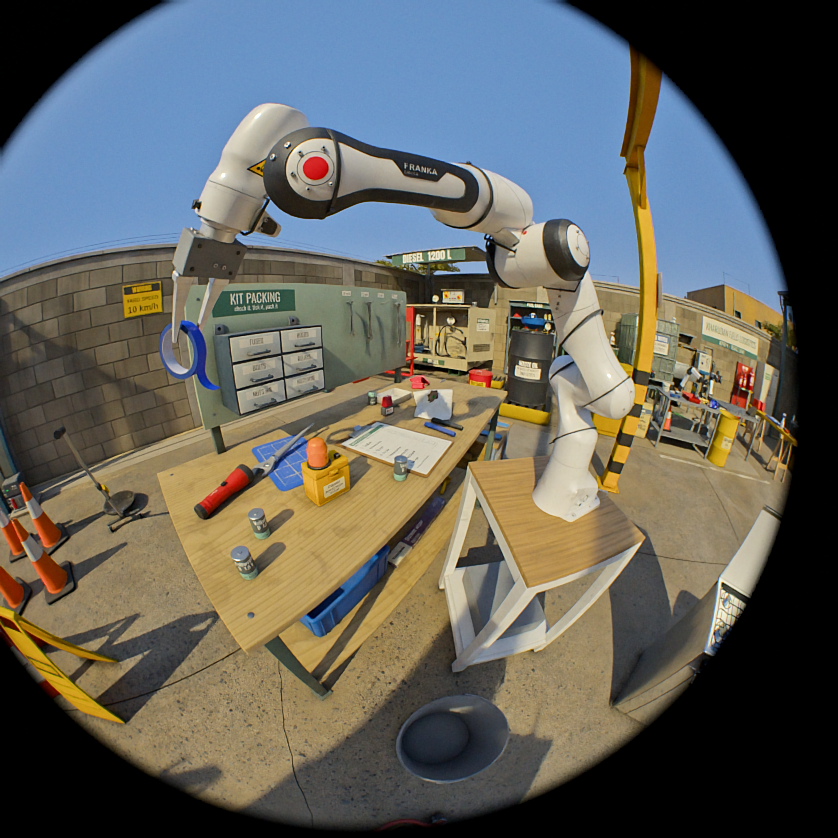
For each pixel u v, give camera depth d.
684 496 0.908
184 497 0.524
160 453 2.115
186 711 0.272
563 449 0.488
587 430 0.449
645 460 1.550
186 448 2.264
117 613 0.558
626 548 0.325
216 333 0.655
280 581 0.347
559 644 0.530
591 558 0.345
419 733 0.328
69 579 0.535
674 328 1.995
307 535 0.455
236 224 0.256
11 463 0.731
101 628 0.422
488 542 1.220
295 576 0.360
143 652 0.443
